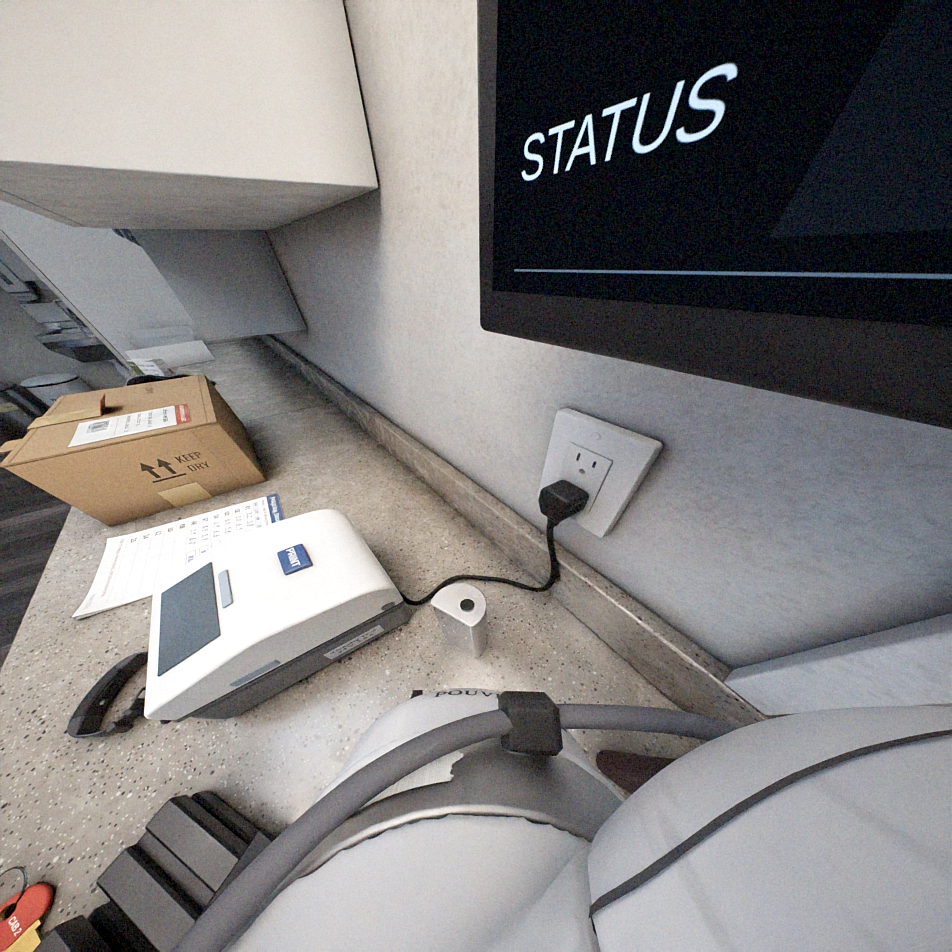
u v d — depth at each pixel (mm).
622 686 270
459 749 60
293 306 648
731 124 53
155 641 224
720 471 152
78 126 163
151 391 541
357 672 284
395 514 459
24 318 2072
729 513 159
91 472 397
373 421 574
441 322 273
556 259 89
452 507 464
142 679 284
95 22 149
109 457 397
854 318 53
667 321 76
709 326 70
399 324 337
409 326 322
